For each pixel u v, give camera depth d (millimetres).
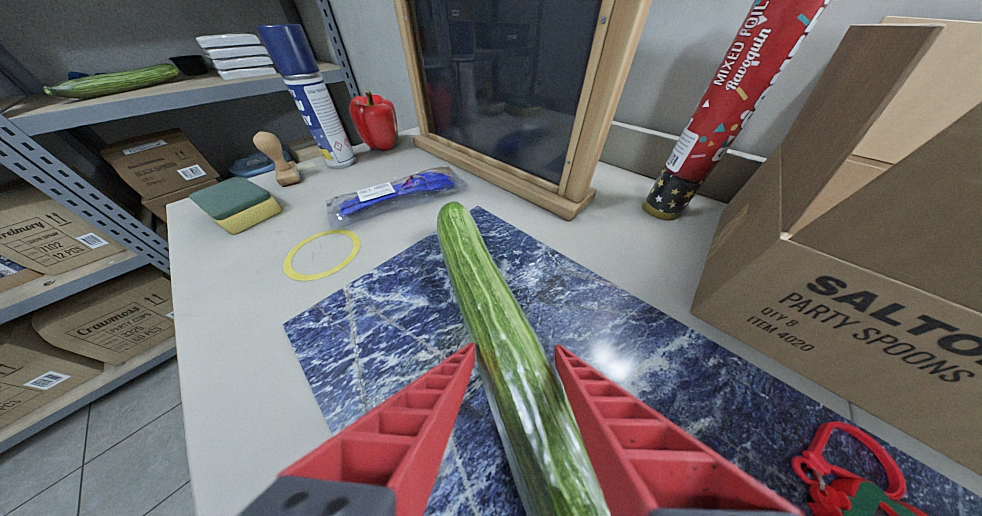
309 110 352
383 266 256
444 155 435
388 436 70
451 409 100
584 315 215
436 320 211
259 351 191
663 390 171
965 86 180
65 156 800
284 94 1155
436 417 81
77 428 827
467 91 369
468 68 345
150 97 647
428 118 461
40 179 576
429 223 312
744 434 152
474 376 179
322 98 354
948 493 127
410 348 193
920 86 194
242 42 774
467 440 151
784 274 155
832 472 135
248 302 224
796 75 257
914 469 136
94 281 724
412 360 187
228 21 927
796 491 132
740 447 147
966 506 122
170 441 813
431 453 75
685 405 164
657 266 260
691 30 295
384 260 265
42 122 545
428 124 456
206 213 305
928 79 190
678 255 272
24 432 745
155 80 732
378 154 465
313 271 253
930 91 191
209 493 132
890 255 118
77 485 719
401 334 202
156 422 852
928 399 134
